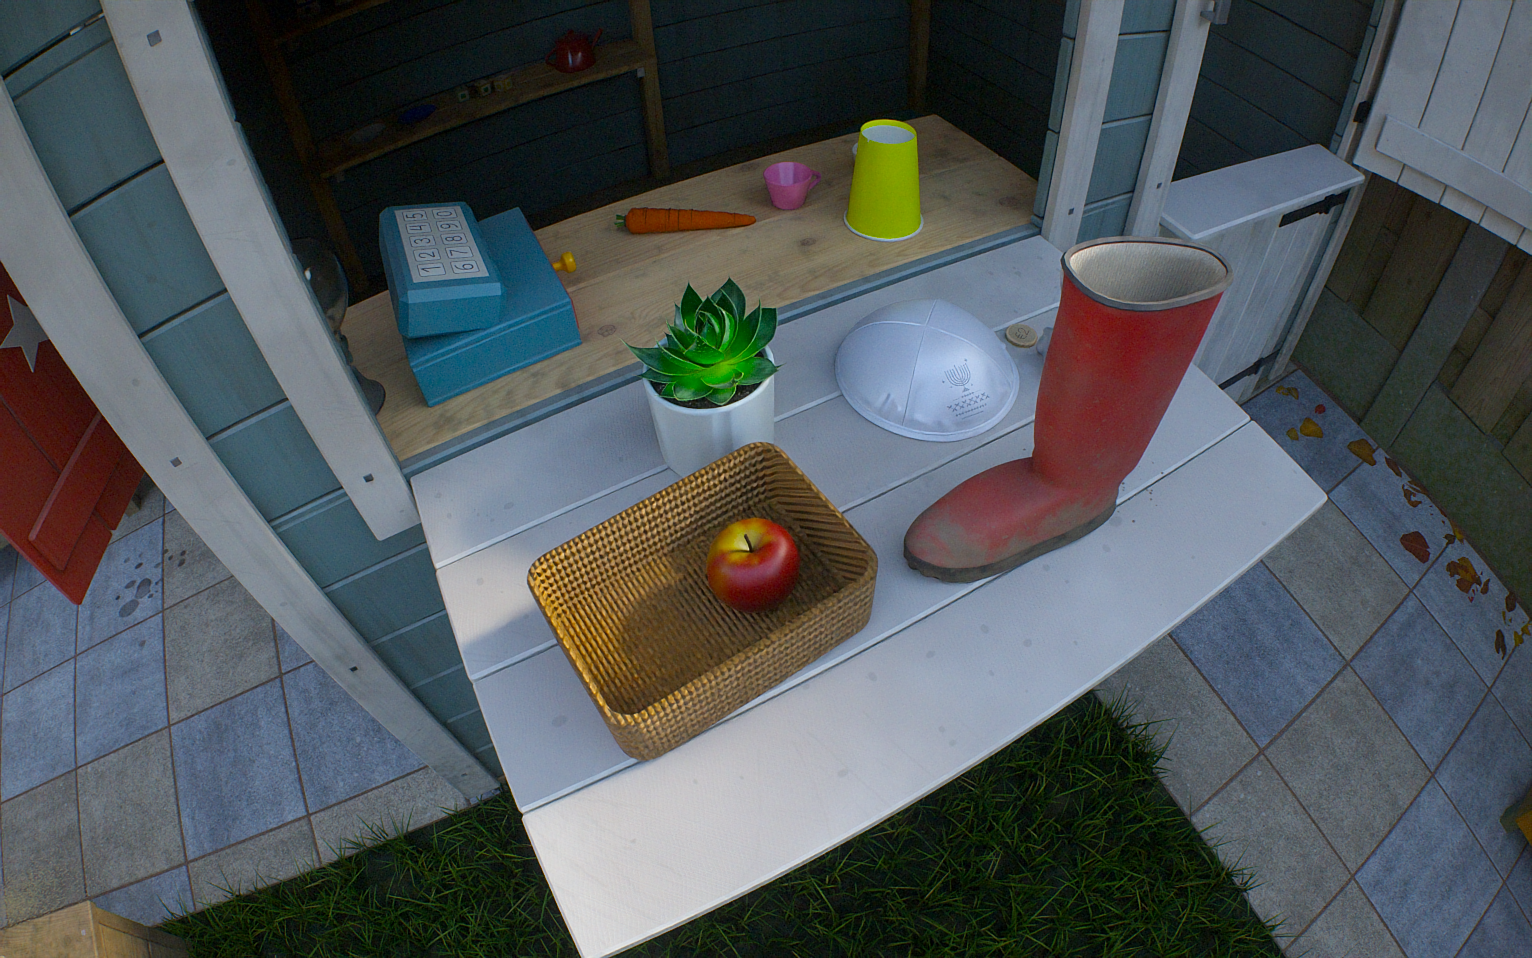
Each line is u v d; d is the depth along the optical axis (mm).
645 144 2131
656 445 670
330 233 1789
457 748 1000
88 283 384
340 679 786
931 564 552
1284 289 1292
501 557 605
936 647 543
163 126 349
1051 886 995
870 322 689
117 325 416
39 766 1153
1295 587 1338
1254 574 1365
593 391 716
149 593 1437
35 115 301
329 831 1132
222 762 1200
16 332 460
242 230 426
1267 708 1193
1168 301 394
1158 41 718
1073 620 549
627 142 2099
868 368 670
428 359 673
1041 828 1091
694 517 585
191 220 416
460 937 1023
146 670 1315
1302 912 958
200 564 1484
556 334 728
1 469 454
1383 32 867
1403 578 1322
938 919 1043
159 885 1035
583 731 515
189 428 502
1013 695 516
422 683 890
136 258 407
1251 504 602
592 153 2072
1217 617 1316
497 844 1126
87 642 1353
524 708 526
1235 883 1013
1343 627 1272
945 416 649
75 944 709
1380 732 1127
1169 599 553
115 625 1383
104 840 1073
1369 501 1451
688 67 2013
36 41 272
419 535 727
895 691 524
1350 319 1539
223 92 375
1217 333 1254
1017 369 710
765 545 531
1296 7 1126
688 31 1930
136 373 446
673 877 452
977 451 652
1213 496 610
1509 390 1165
